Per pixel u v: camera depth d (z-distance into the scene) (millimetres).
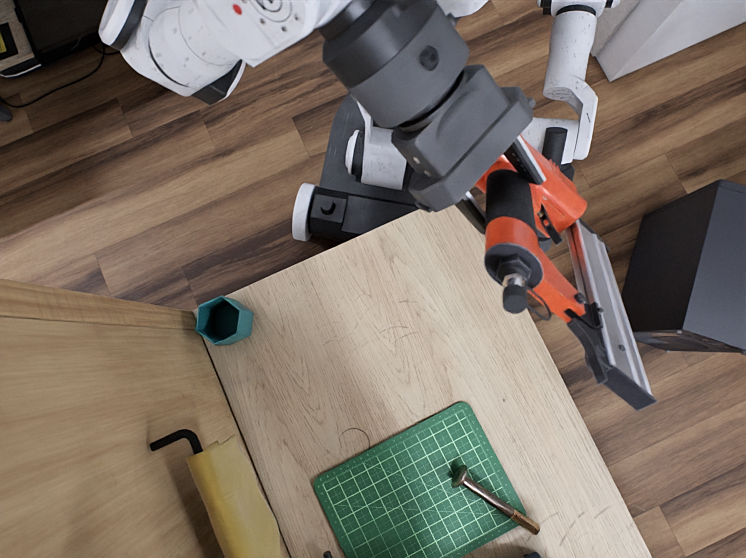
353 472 836
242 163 1865
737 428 1705
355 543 820
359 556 817
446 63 342
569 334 1759
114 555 421
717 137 1857
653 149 1853
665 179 1836
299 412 856
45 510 371
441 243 896
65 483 403
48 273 1814
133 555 445
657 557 1649
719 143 1854
